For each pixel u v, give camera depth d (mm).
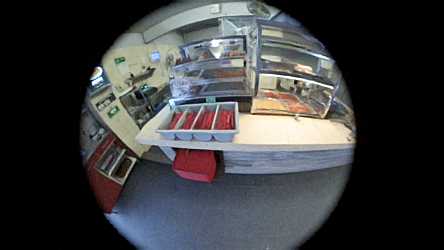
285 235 551
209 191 1063
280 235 569
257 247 538
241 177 1146
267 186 1003
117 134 1012
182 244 613
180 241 637
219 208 906
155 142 635
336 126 469
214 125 518
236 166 1035
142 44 1329
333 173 817
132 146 1295
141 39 1239
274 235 589
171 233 697
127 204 889
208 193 1046
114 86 1044
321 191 736
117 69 1003
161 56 2074
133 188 1091
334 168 859
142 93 1389
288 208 754
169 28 1208
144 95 1485
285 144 455
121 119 1070
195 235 696
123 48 937
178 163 845
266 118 630
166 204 954
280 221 679
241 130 571
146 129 723
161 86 1956
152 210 882
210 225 775
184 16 1033
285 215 709
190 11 956
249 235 650
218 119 559
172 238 655
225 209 891
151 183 1167
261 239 593
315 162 810
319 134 453
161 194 1050
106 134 805
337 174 774
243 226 731
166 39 2030
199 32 2751
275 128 548
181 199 1005
